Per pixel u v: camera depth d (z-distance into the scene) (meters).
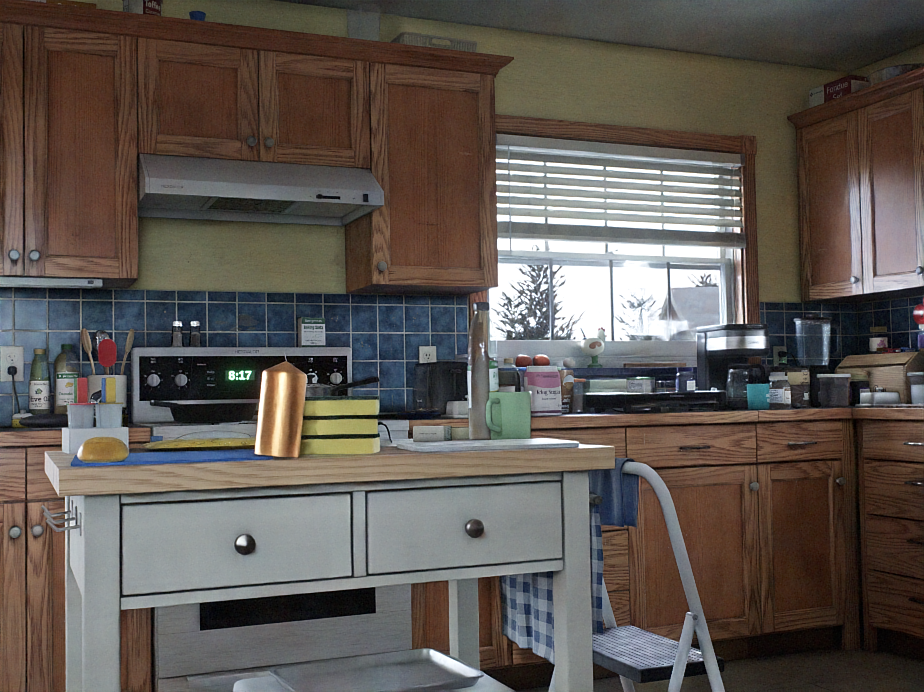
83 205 3.342
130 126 3.397
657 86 4.550
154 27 3.426
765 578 3.924
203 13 3.611
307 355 3.821
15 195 3.258
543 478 1.848
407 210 3.757
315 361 3.830
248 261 3.846
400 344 4.046
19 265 3.254
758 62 4.761
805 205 4.763
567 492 1.858
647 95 4.529
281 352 3.785
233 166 3.475
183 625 3.049
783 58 4.726
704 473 3.841
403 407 4.040
